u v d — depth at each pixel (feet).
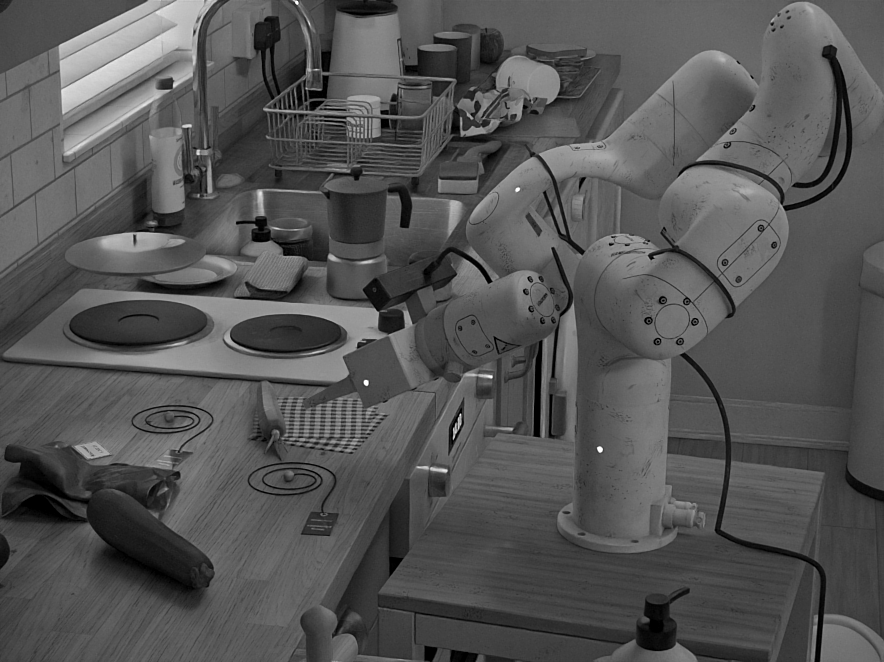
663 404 6.506
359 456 7.227
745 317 15.061
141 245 8.314
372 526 6.819
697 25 14.422
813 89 6.296
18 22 5.861
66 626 5.943
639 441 6.486
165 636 5.890
